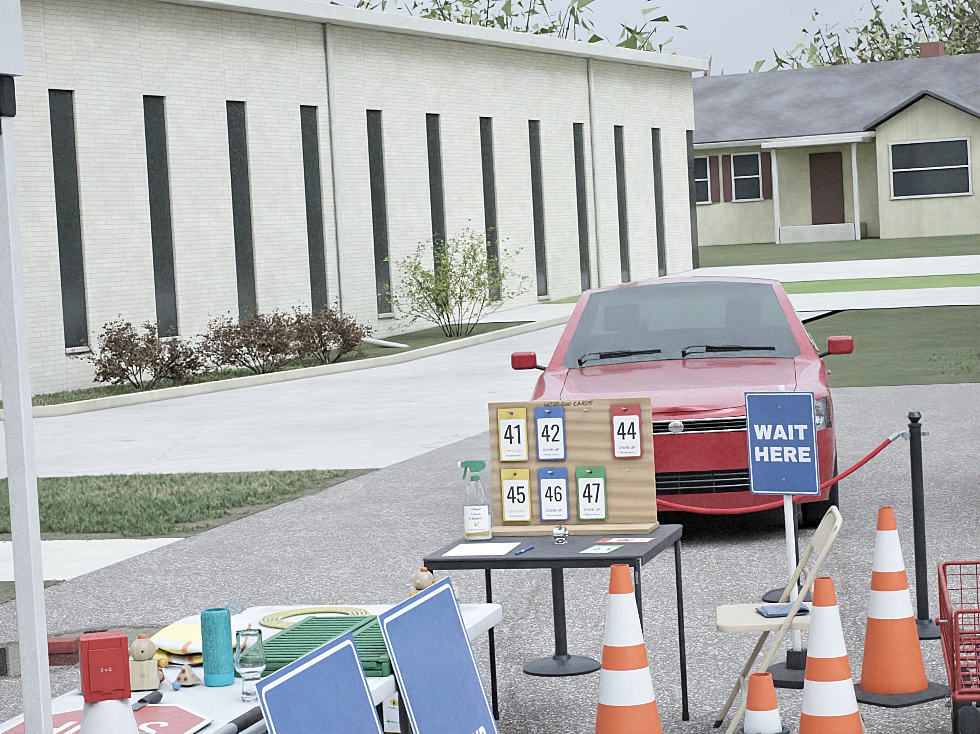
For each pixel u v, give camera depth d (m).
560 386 13.326
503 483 8.169
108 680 4.139
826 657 6.712
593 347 14.815
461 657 5.863
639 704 6.577
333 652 5.061
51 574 12.882
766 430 8.681
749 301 14.712
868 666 8.319
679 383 12.986
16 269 3.300
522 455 8.142
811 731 6.719
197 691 5.313
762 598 10.657
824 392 12.680
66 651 10.237
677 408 12.384
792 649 8.746
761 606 7.882
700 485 12.528
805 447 8.592
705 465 12.343
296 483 16.927
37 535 3.333
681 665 8.117
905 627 8.279
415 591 6.199
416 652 5.555
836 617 6.732
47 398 29.617
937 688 8.306
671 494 12.549
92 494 17.230
